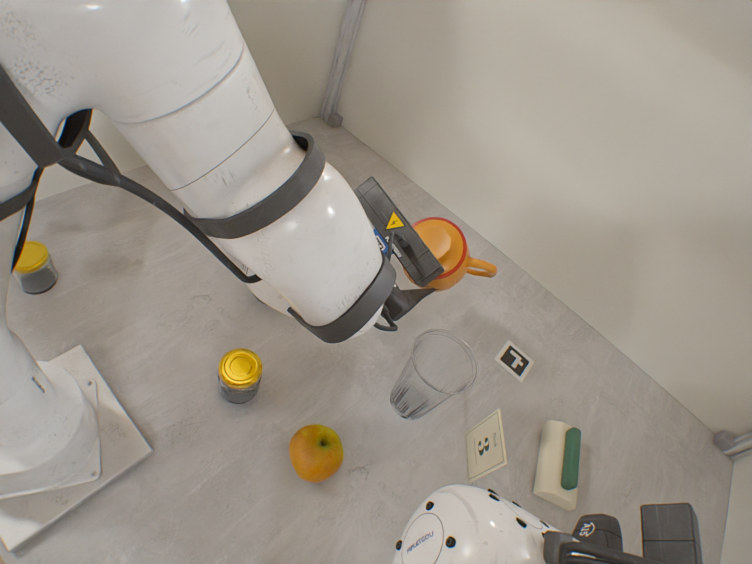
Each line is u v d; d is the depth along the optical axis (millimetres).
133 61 147
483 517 185
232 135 194
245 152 205
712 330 696
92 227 644
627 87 628
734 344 678
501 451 506
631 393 771
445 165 929
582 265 819
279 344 617
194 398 526
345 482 517
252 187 217
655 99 608
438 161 937
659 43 569
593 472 631
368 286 288
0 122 143
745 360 674
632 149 665
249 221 207
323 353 630
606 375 783
